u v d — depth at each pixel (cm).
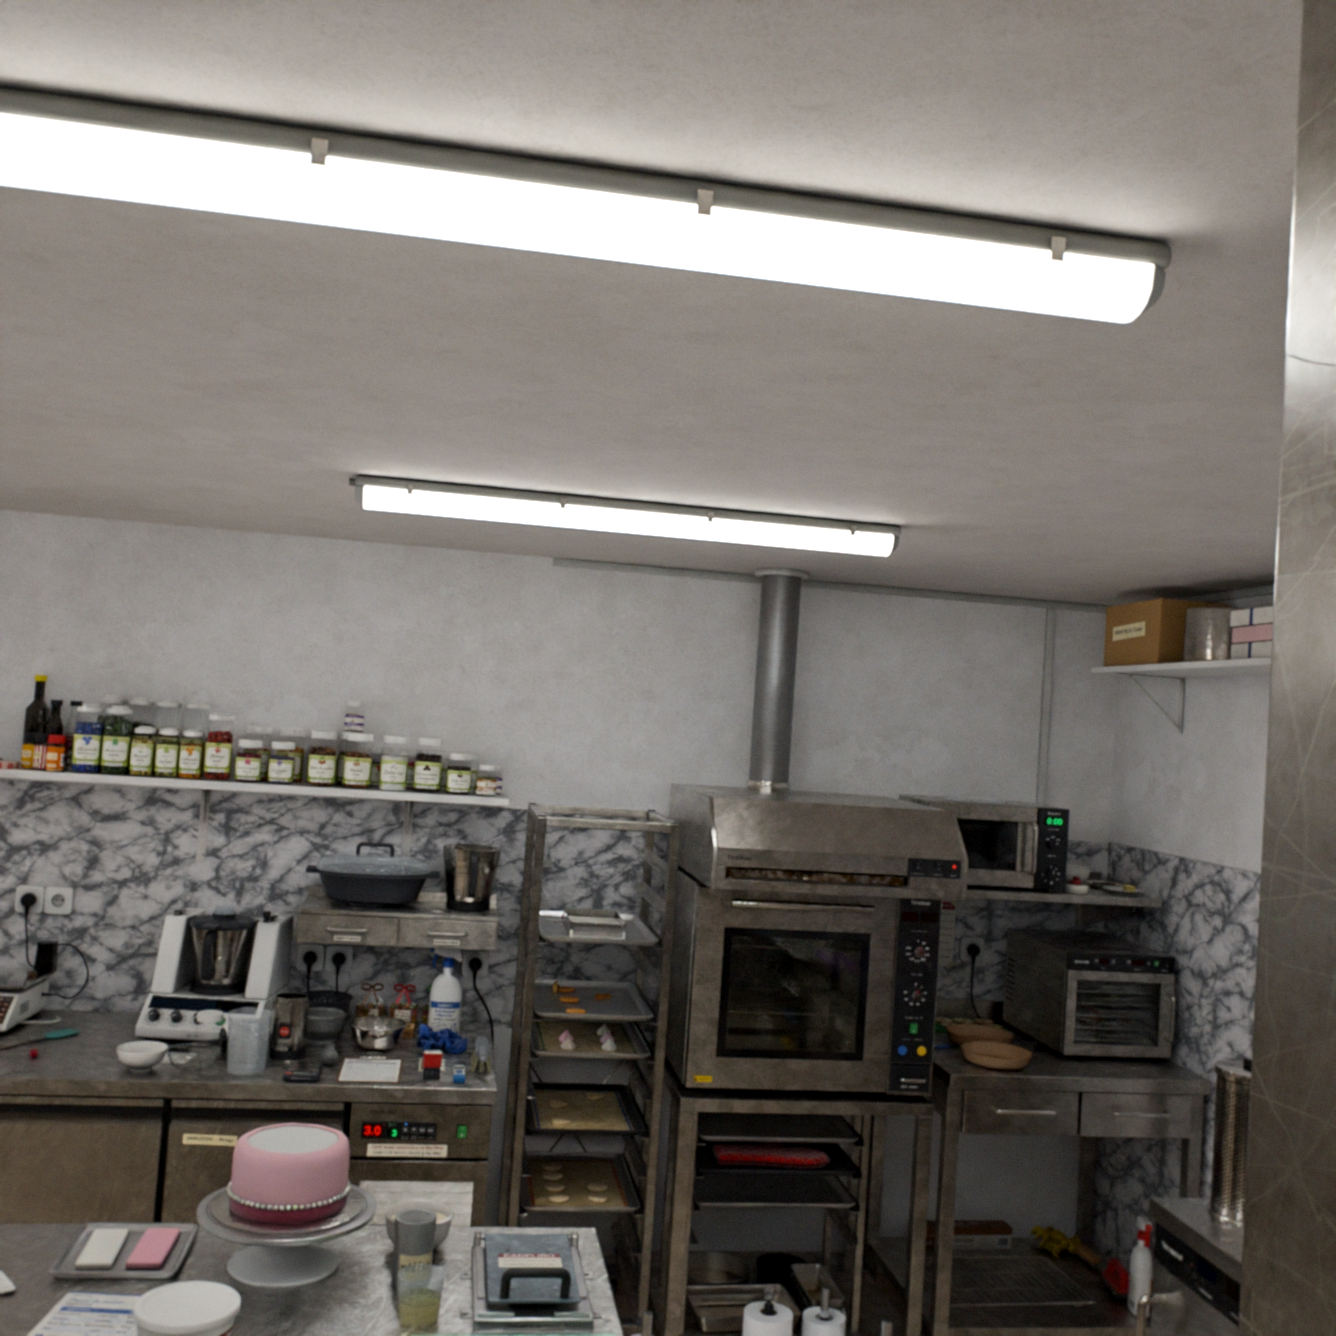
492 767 402.0
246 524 393.5
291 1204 206.7
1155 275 126.0
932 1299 368.9
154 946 401.5
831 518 307.4
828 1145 397.4
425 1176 342.0
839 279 123.8
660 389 197.7
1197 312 146.8
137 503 363.7
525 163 116.7
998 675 447.7
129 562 404.3
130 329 184.5
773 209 120.2
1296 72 94.2
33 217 142.0
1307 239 25.8
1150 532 296.3
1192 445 210.1
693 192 119.0
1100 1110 374.4
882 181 117.7
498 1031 417.2
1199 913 394.5
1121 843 443.7
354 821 412.1
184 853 403.8
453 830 416.9
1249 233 123.7
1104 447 215.7
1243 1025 369.0
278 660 410.3
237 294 164.7
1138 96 99.3
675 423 219.8
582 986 412.1
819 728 437.1
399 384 205.8
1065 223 124.3
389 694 415.3
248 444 264.9
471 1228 235.4
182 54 103.0
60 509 388.3
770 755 409.1
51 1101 328.2
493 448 251.7
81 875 398.9
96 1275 205.2
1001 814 405.7
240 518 380.6
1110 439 209.9
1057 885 407.8
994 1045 391.8
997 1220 433.3
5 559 398.6
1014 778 447.4
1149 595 415.9
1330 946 23.5
